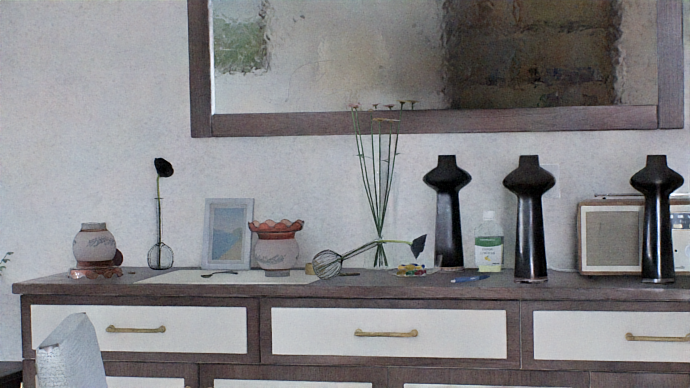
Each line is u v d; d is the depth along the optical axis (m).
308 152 4.316
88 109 4.477
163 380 3.968
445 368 3.789
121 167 4.459
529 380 3.734
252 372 3.910
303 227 4.330
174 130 4.413
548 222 4.157
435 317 3.781
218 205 4.307
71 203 4.504
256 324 3.902
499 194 4.187
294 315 3.871
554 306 3.710
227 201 4.294
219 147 4.381
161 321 3.962
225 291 3.900
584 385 3.701
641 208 3.815
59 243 4.519
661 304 3.646
